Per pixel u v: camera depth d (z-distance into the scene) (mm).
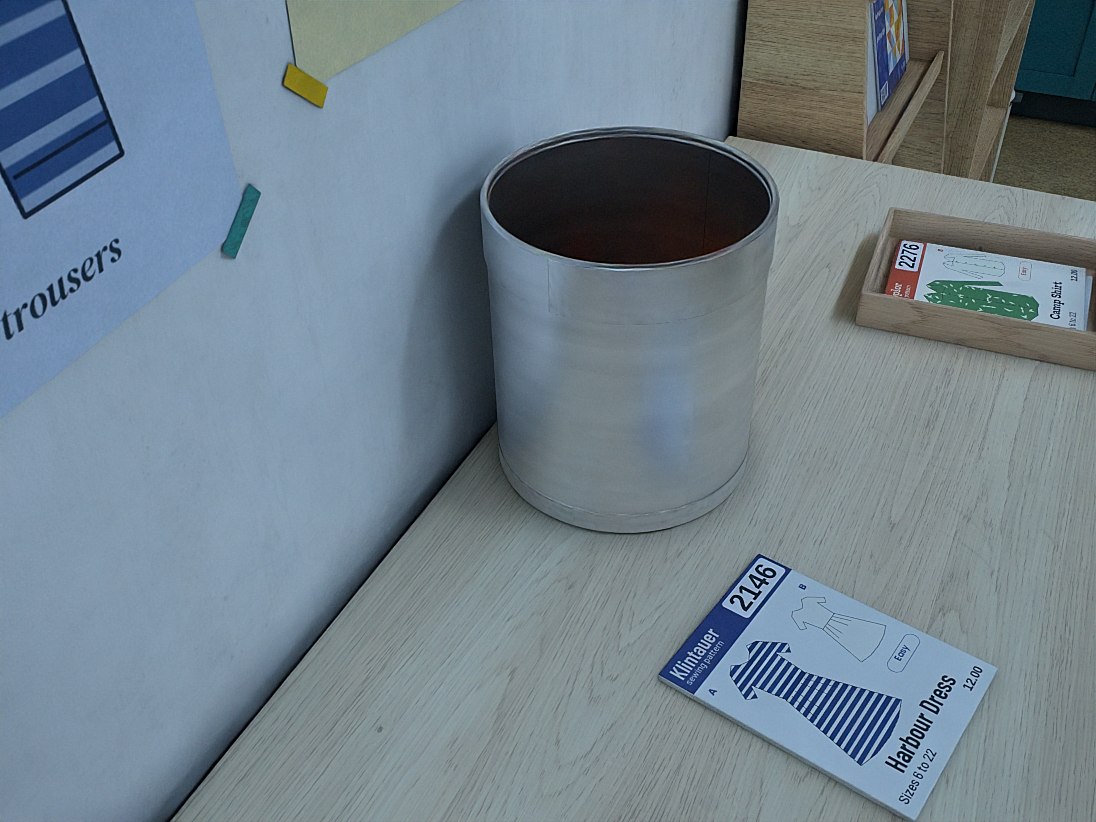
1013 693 875
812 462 1091
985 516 1027
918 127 2260
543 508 1037
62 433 638
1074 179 3585
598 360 900
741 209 1013
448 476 1124
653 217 1085
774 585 959
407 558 1005
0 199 556
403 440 1016
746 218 1010
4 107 544
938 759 823
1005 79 2944
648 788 818
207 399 747
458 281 1032
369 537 1006
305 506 894
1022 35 2864
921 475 1073
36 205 577
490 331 1124
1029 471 1073
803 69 1594
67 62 571
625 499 992
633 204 1080
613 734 855
